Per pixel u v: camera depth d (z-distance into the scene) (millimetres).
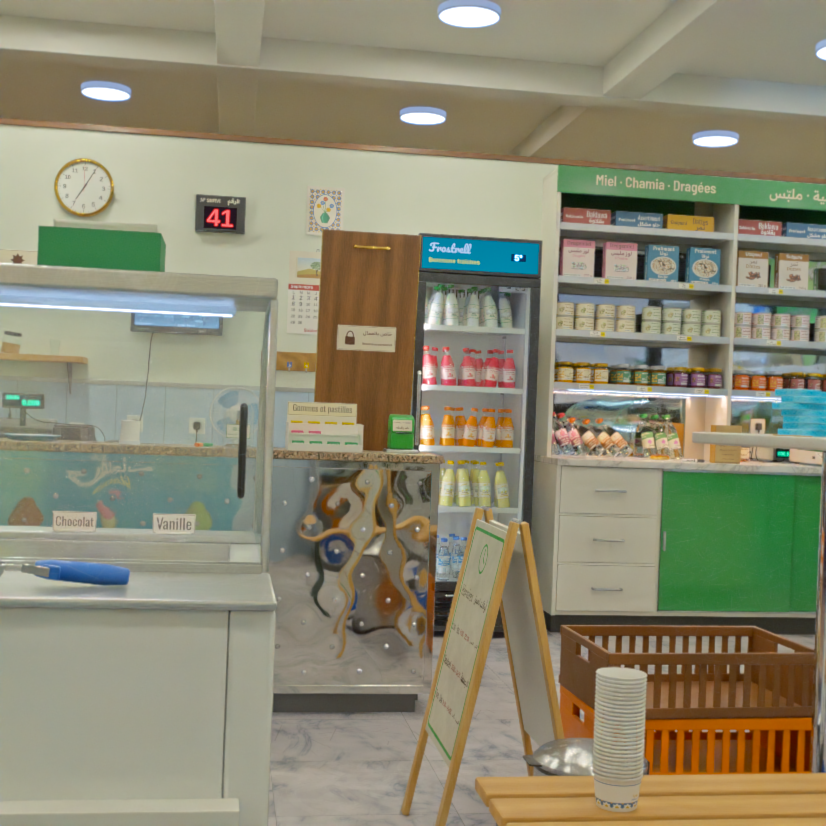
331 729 4081
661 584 6130
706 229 6397
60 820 1312
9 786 1348
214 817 1338
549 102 6682
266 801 1395
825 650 2654
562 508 6038
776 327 6464
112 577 1435
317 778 3532
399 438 4384
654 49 5737
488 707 4476
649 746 3037
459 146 8613
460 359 6387
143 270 1654
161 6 5824
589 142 8331
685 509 6146
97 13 5965
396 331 4883
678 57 5800
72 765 1359
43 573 1409
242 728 1388
